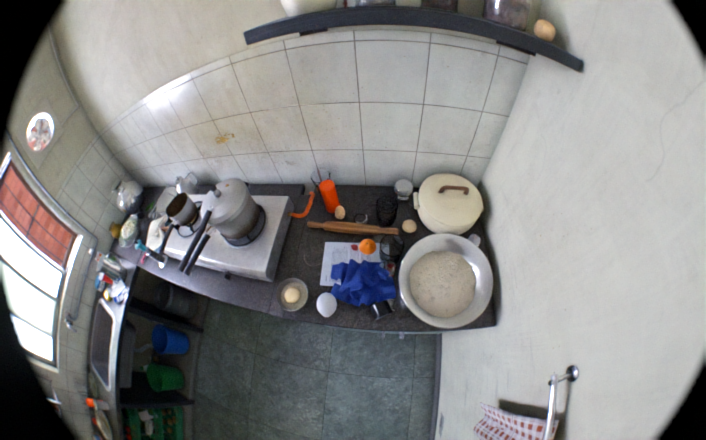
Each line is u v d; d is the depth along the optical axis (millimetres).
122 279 636
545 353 313
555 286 348
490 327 595
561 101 315
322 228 827
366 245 724
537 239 446
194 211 723
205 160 859
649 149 109
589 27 143
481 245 749
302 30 267
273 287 695
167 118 625
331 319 631
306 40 446
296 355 1202
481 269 660
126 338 553
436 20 239
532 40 217
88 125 473
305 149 794
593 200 257
